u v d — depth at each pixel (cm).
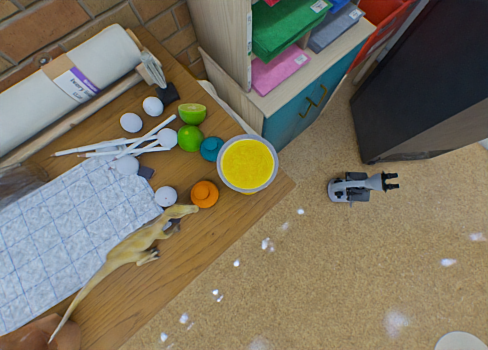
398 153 118.3
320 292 119.9
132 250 30.9
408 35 92.1
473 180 135.9
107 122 46.0
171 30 61.3
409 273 122.5
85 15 45.4
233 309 117.7
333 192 129.5
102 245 39.5
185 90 48.0
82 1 43.3
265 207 41.8
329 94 105.2
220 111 46.8
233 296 119.3
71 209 41.1
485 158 139.5
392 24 93.2
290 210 130.9
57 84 37.7
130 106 47.0
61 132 44.5
